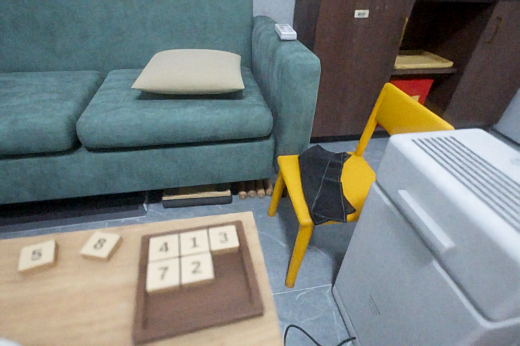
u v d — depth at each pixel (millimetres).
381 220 555
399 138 496
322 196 767
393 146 499
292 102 859
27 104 856
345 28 1132
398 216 505
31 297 351
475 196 378
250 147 960
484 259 348
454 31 1388
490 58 1347
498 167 434
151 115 836
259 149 972
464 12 1327
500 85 1458
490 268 341
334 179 825
